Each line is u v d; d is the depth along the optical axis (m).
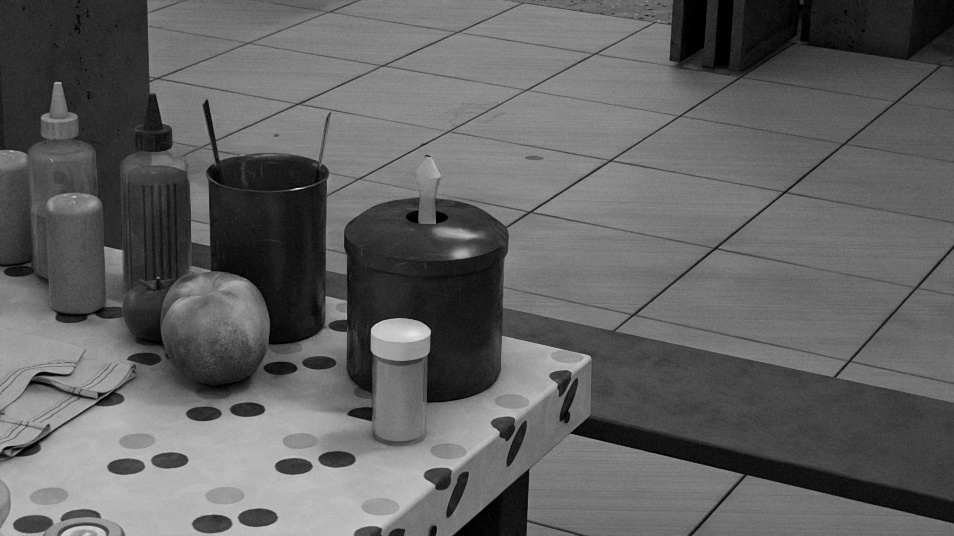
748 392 2.348
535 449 1.599
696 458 2.234
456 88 5.069
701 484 3.111
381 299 1.555
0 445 1.466
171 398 1.571
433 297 1.545
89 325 1.699
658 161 4.573
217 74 5.125
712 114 4.924
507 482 1.562
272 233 1.637
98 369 1.603
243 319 1.555
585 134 4.746
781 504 3.058
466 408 1.569
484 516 1.665
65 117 1.751
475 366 1.581
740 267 3.974
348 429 1.529
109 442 1.497
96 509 1.401
